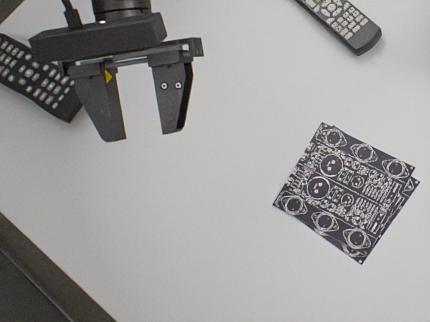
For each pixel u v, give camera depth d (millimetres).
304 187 941
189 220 946
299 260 909
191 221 945
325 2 1020
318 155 955
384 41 1011
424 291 877
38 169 998
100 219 960
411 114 965
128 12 713
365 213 919
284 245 919
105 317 1814
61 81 1013
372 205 922
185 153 982
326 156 953
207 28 1052
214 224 940
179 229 943
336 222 919
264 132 980
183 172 972
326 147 958
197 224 942
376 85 987
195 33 1051
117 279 927
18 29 1089
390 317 871
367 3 1037
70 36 666
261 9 1053
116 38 664
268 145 972
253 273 910
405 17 1021
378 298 881
